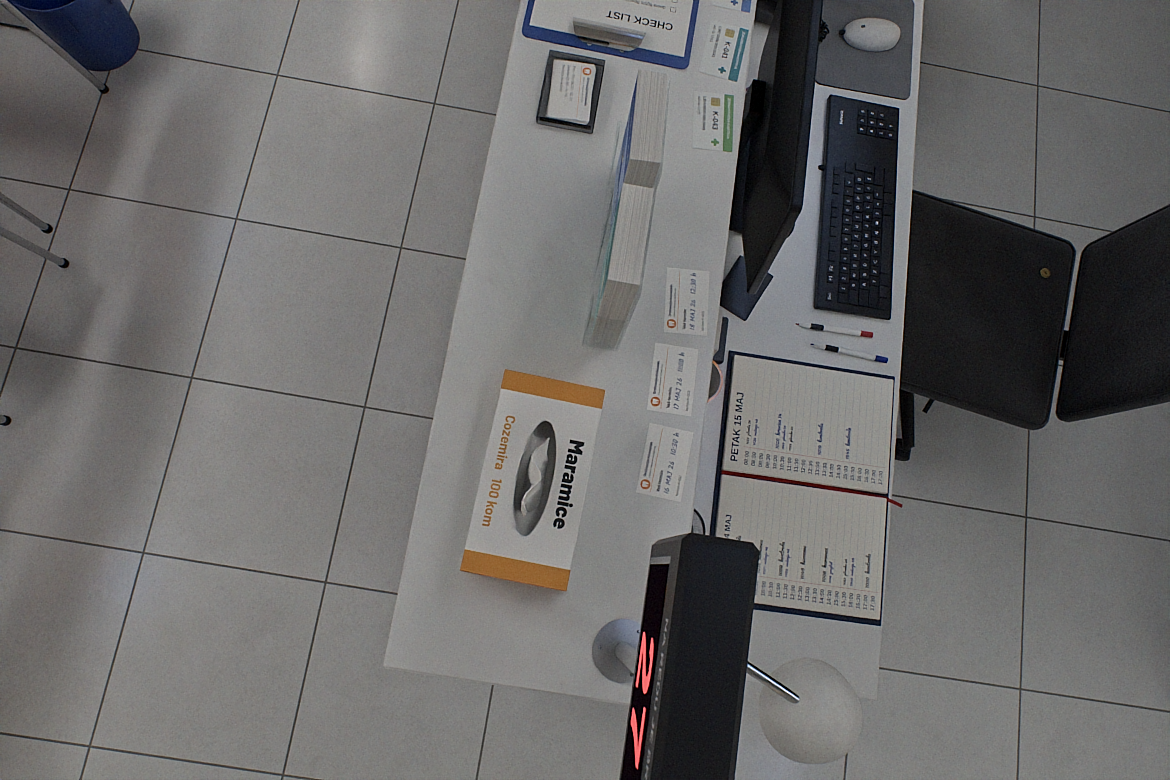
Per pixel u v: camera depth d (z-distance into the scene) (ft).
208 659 6.093
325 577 6.301
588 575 2.920
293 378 6.624
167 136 6.996
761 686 6.404
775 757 6.293
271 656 6.137
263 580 6.254
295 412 6.564
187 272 6.744
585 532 2.953
